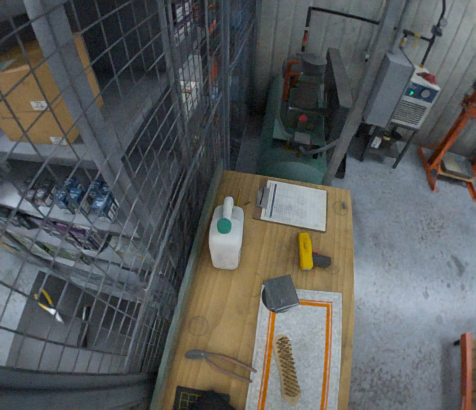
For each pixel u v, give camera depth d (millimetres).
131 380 603
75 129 517
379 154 2423
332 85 1568
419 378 1415
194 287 950
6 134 511
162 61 664
